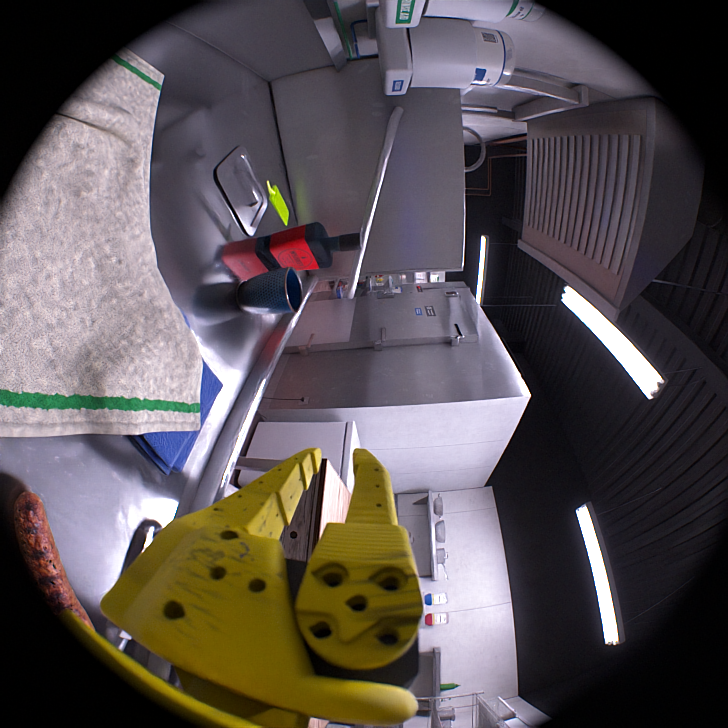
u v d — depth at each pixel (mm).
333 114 541
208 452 347
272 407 2107
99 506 149
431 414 2028
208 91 257
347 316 2941
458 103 492
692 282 1038
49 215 97
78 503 127
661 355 1527
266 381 499
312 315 3072
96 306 170
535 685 970
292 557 755
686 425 1161
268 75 415
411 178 667
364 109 530
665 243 501
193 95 229
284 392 2232
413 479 2826
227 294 424
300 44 296
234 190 413
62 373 132
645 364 1030
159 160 217
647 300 1613
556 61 286
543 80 427
